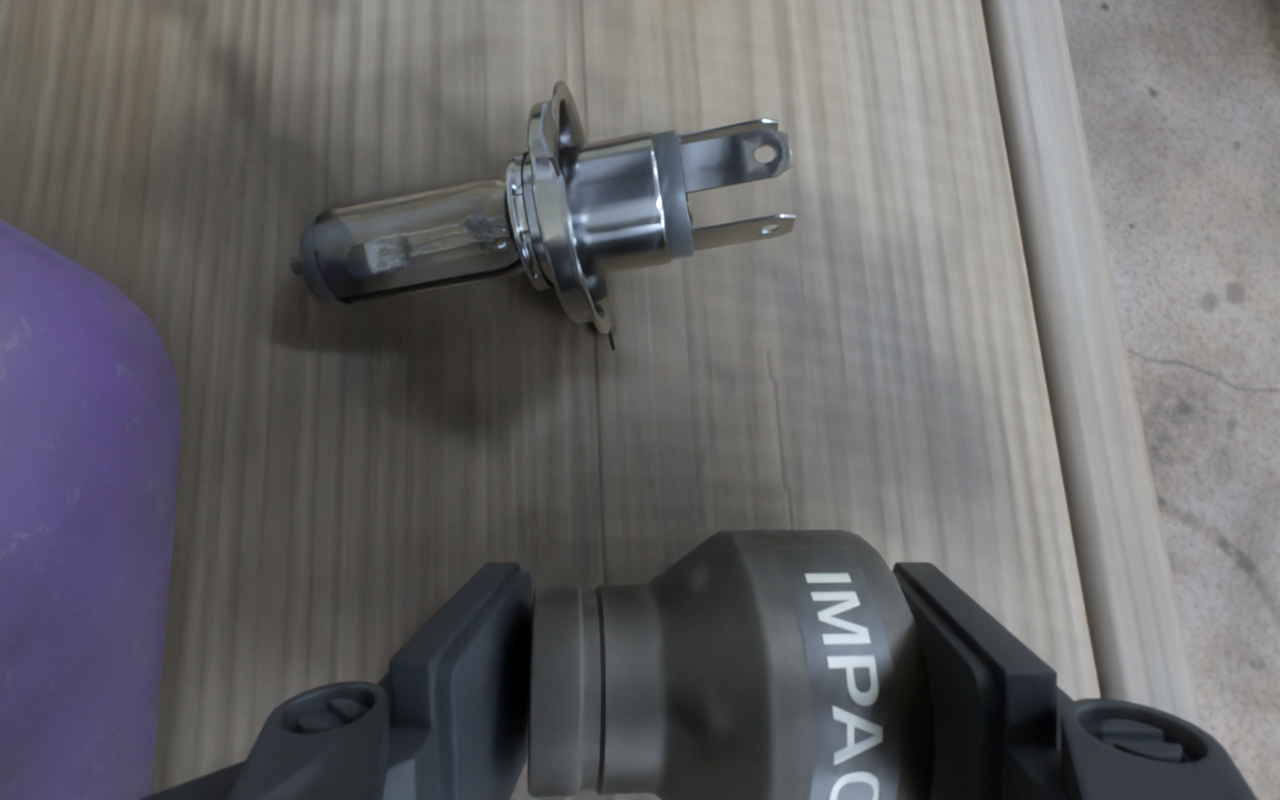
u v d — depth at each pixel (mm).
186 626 117
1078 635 134
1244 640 1110
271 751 63
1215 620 1111
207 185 133
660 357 136
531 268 112
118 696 95
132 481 100
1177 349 1205
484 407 130
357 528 124
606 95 147
